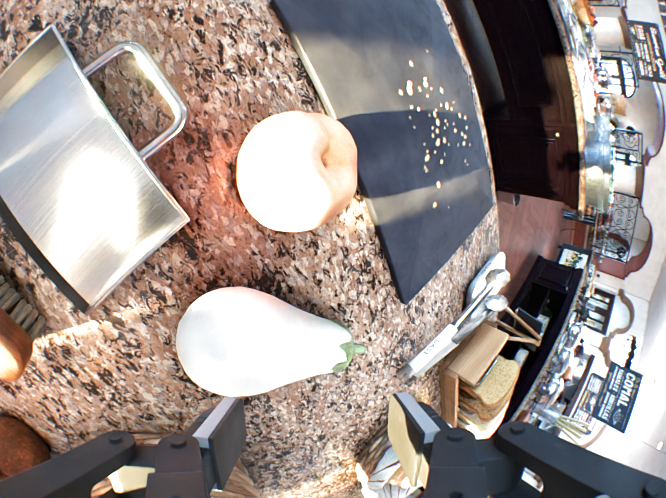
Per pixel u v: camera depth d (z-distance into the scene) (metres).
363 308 0.292
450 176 0.299
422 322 0.359
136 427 0.199
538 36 0.907
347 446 0.365
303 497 0.363
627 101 3.415
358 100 0.216
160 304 0.191
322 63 0.192
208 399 0.229
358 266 0.273
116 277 0.163
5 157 0.104
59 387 0.156
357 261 0.271
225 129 0.183
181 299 0.198
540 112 1.246
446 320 0.395
